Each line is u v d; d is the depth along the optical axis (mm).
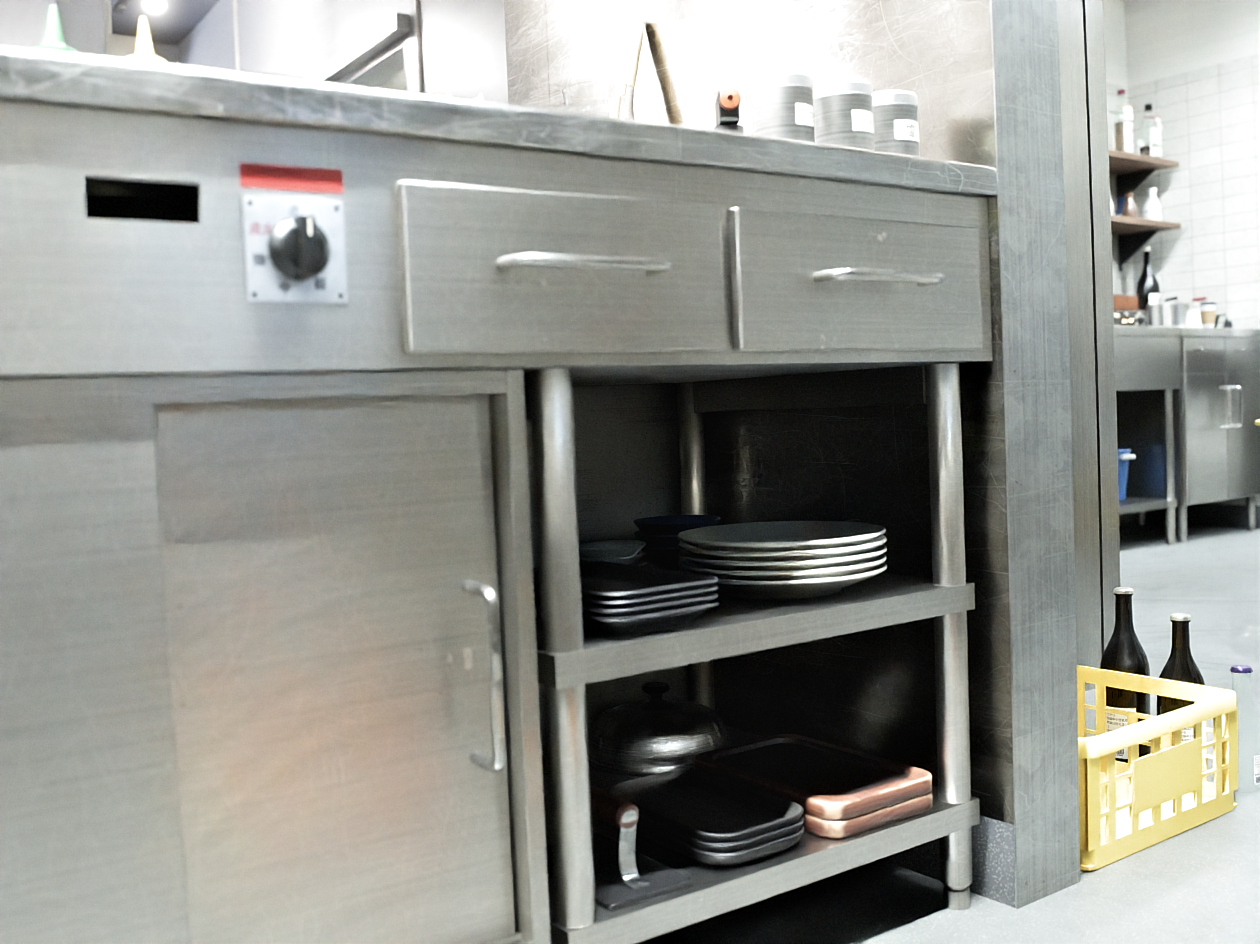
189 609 913
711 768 1458
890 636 1544
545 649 1094
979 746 1434
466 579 1047
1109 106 5393
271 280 907
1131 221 5047
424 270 964
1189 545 4659
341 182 939
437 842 1034
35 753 831
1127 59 5462
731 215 1152
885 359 1284
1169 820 1595
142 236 855
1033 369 1401
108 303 843
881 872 1534
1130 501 4668
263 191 905
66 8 3051
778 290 1177
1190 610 3270
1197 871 1481
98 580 854
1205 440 4758
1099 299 1986
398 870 1013
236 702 934
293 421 958
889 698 1551
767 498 1724
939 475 1382
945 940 1328
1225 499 4855
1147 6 5361
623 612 1131
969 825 1400
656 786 1421
